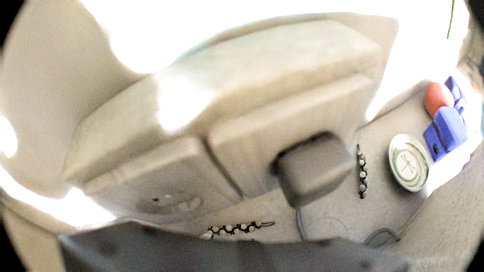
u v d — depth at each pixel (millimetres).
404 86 194
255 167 83
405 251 70
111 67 68
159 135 59
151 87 68
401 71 157
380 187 175
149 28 63
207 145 72
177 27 68
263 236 180
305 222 179
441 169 142
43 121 58
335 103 63
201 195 90
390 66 142
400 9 78
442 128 130
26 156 57
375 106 204
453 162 132
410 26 95
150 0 52
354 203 176
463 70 230
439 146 141
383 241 132
